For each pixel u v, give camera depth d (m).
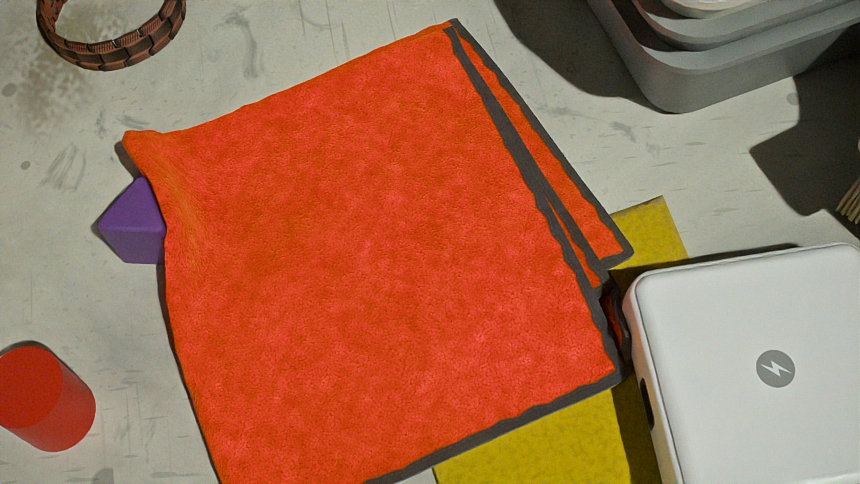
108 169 0.446
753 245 0.403
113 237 0.398
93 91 0.467
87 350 0.406
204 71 0.467
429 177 0.419
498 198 0.412
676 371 0.347
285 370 0.385
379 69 0.444
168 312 0.411
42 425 0.361
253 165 0.429
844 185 0.413
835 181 0.414
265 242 0.411
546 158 0.424
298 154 0.430
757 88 0.431
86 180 0.444
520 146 0.425
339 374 0.382
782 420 0.337
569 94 0.444
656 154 0.427
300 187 0.422
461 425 0.373
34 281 0.423
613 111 0.438
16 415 0.359
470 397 0.377
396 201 0.415
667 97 0.415
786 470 0.329
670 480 0.339
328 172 0.424
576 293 0.387
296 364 0.386
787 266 0.364
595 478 0.364
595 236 0.403
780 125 0.429
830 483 0.327
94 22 0.488
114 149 0.451
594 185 0.422
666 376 0.347
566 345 0.383
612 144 0.431
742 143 0.426
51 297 0.419
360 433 0.374
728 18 0.358
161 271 0.420
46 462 0.385
